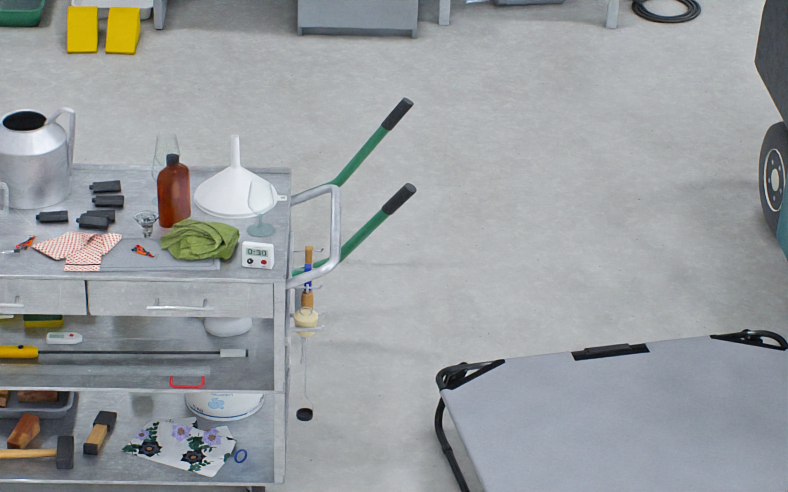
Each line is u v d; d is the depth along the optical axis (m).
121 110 7.617
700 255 6.981
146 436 5.910
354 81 7.840
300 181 7.271
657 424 5.889
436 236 7.022
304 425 6.196
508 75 7.913
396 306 6.693
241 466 5.822
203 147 7.430
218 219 5.543
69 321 5.780
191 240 5.388
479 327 6.616
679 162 7.450
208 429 5.944
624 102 7.778
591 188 7.293
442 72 7.916
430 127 7.590
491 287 6.794
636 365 6.103
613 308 6.722
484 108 7.711
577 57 8.042
